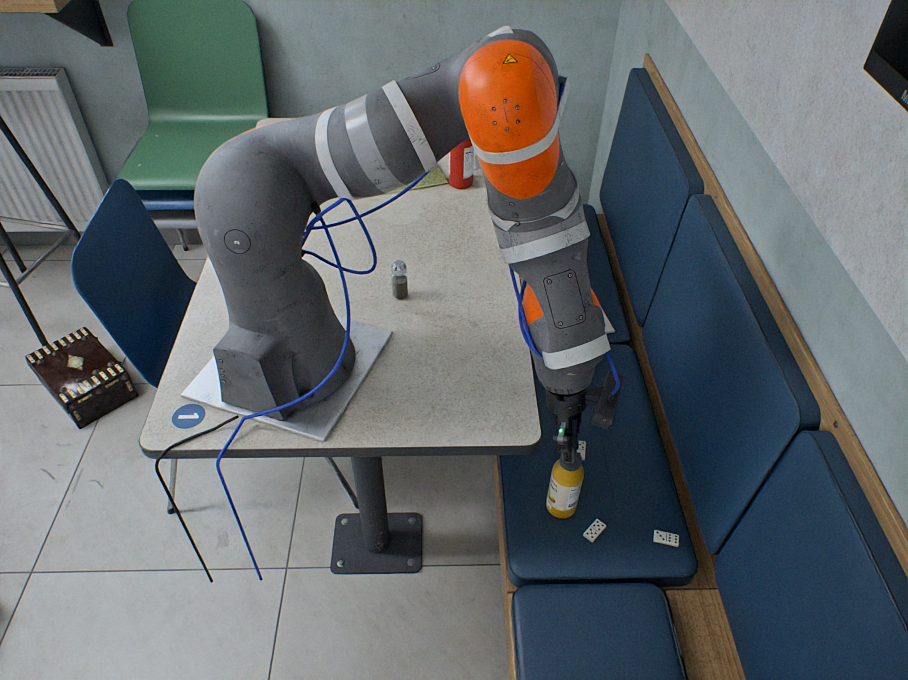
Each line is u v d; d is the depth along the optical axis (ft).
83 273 4.831
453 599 5.825
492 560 6.081
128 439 6.973
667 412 5.146
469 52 3.012
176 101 7.561
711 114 4.922
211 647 5.524
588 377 3.882
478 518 6.375
